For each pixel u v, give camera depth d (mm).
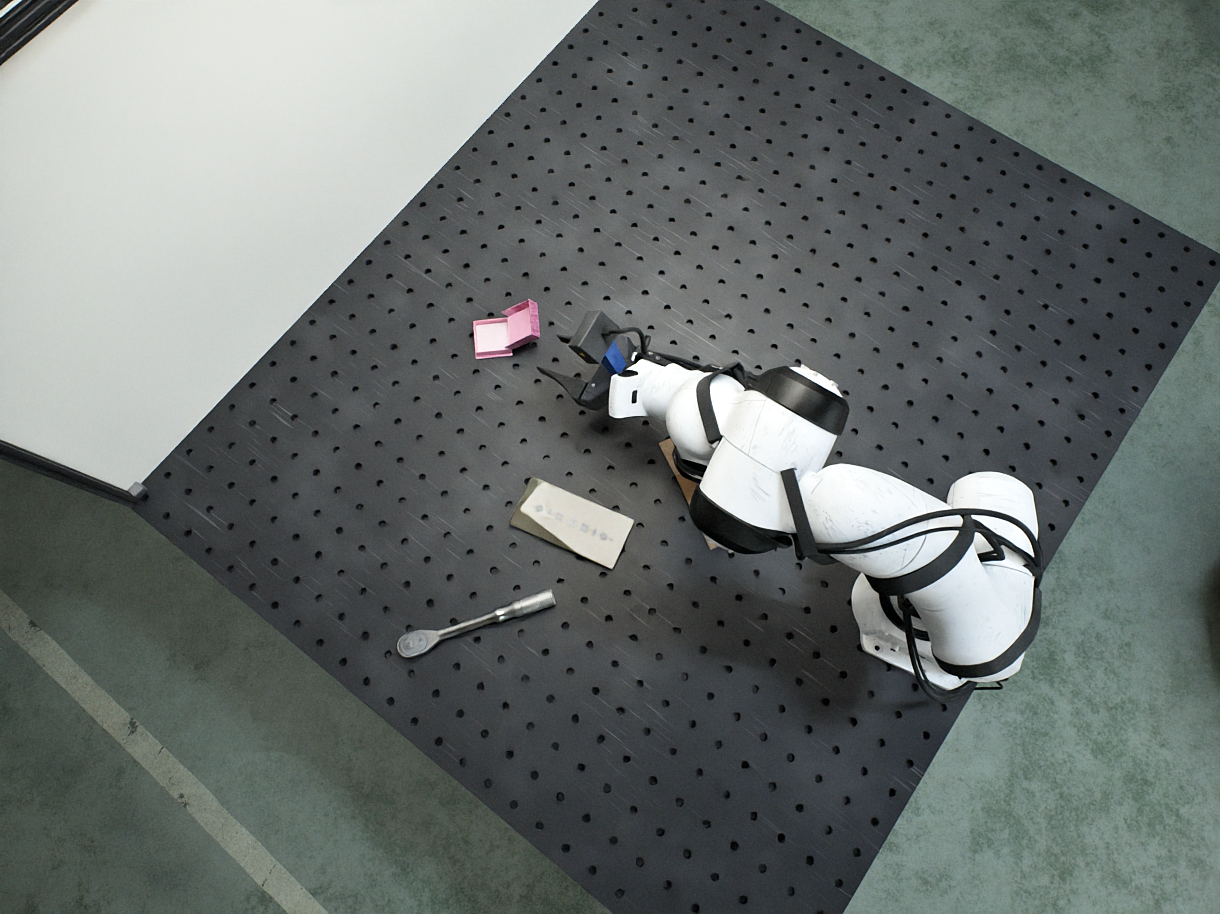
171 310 1197
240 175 1154
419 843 1944
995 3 2679
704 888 1187
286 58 1101
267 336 1417
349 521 1351
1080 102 2563
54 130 901
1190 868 1923
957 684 1261
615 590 1315
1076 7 2672
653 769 1235
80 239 1005
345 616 1316
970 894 1908
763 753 1241
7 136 864
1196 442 2231
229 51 1023
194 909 1906
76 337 1087
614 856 1200
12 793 1983
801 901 1182
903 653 1274
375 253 1500
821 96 1598
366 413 1407
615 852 1201
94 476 1270
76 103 903
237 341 1359
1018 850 1935
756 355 1436
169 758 2003
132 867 1933
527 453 1384
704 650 1298
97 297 1076
